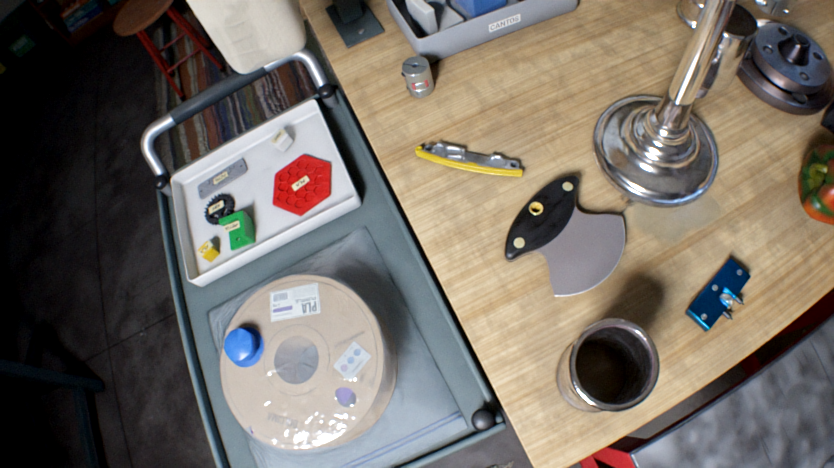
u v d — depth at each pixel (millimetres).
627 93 464
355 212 614
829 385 439
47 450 1256
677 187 396
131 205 1722
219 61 1961
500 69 505
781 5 456
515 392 369
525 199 436
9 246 1818
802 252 361
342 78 542
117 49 2253
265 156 679
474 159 457
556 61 497
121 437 1330
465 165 451
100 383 1398
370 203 616
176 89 1836
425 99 505
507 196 441
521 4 486
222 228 641
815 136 403
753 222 383
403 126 495
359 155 650
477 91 497
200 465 1254
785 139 409
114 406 1380
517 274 409
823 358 454
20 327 1604
